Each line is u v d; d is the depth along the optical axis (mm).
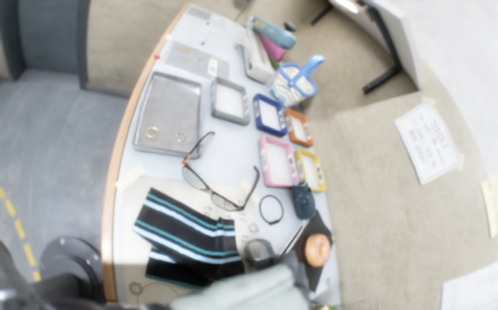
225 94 465
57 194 599
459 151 225
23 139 443
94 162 839
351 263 456
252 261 306
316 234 410
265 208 400
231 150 407
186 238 262
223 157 385
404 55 273
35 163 511
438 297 180
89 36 551
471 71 150
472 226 162
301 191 415
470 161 193
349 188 522
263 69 550
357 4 259
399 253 336
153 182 272
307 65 465
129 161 257
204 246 275
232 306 80
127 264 193
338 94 594
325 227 483
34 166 502
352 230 484
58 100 705
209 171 350
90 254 607
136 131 275
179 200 290
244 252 315
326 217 538
